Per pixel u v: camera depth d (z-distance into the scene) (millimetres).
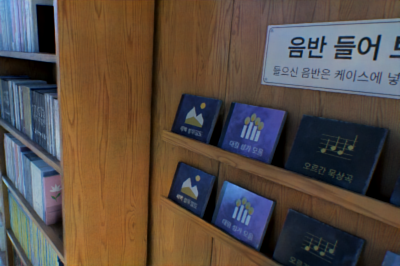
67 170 996
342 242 644
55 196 1289
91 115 995
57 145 1082
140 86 1061
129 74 1031
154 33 1063
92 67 963
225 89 853
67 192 1013
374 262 617
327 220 678
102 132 1028
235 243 810
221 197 878
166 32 1014
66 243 1052
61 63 913
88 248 1100
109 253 1150
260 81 765
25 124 1363
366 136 586
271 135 727
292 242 716
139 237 1205
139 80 1054
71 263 1079
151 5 1016
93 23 935
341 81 620
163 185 1125
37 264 1482
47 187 1264
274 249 792
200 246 1008
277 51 717
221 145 828
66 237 1047
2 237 2167
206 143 857
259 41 754
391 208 531
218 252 948
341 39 612
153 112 1120
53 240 1198
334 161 619
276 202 770
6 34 1427
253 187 818
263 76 753
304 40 667
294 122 709
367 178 574
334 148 623
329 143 632
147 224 1239
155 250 1217
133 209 1161
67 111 954
